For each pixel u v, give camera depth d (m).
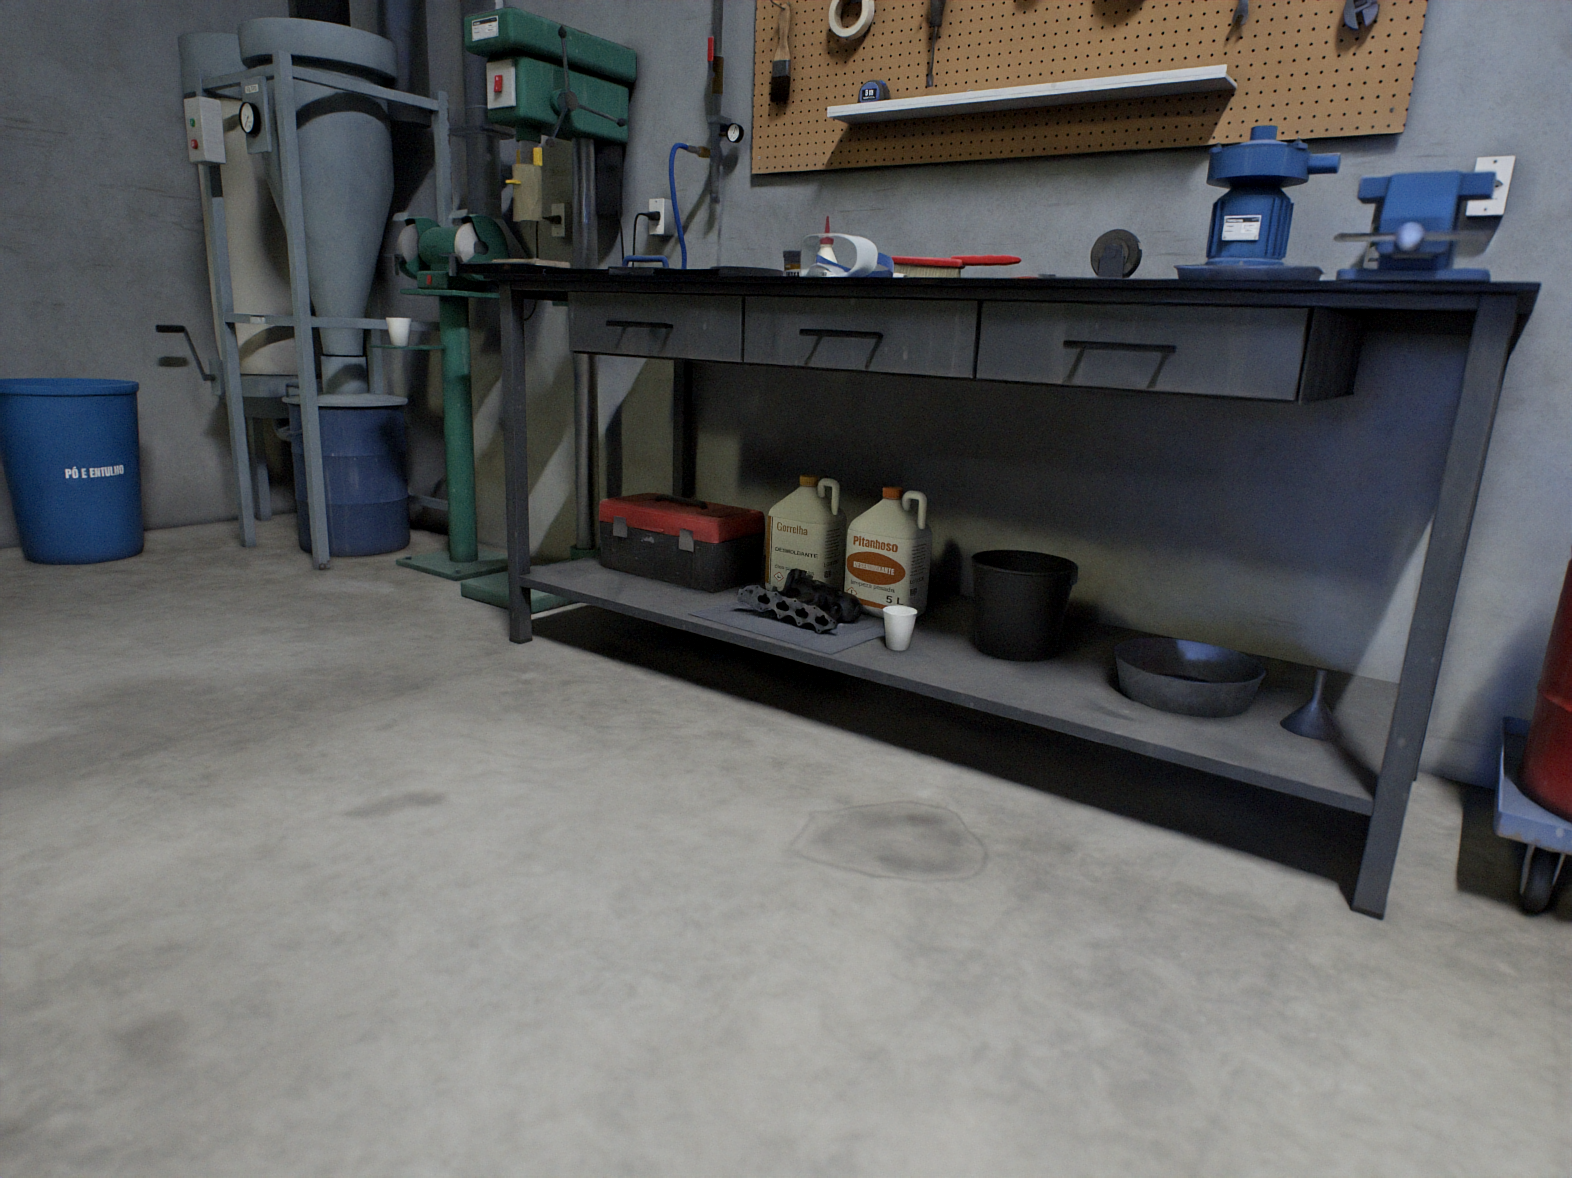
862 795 1.783
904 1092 1.088
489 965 1.270
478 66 2.966
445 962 1.272
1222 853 1.635
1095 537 2.291
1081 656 2.041
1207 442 2.113
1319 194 1.913
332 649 2.424
